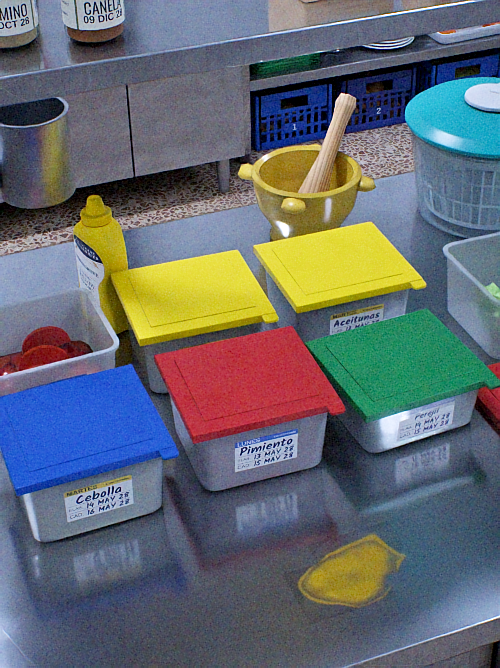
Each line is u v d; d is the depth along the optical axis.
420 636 1.200
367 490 1.375
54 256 1.810
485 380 1.411
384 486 1.380
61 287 1.739
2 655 1.191
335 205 1.738
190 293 1.527
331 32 1.211
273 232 1.828
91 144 3.507
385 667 1.193
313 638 1.200
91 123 3.471
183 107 3.550
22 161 1.544
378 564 1.280
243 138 3.679
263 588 1.256
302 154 1.844
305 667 1.171
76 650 1.194
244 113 3.891
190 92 3.532
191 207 3.765
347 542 1.308
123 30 1.201
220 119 3.617
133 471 1.315
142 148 3.574
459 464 1.408
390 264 1.574
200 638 1.203
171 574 1.275
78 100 3.418
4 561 1.296
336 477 1.394
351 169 1.797
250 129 3.931
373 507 1.352
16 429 1.313
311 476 1.397
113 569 1.283
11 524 1.342
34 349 1.488
